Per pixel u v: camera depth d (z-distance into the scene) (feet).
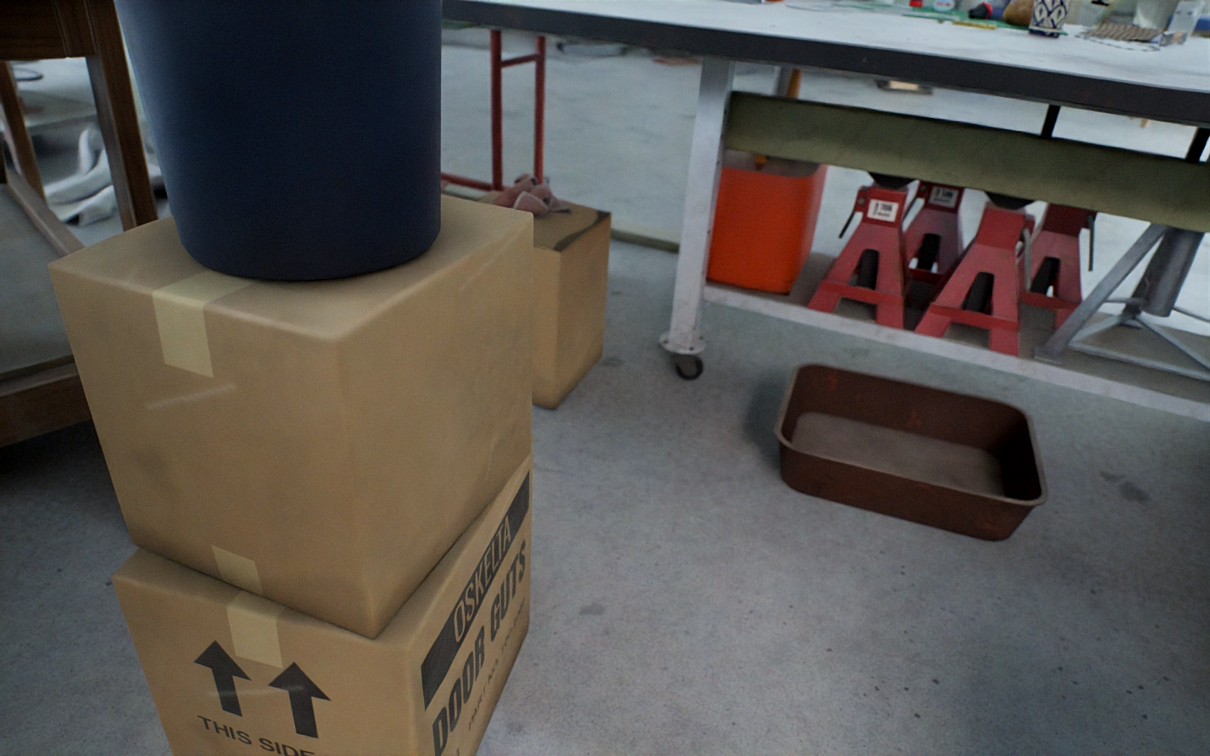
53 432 4.861
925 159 4.627
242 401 1.980
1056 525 4.676
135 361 2.076
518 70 17.262
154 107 1.868
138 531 2.473
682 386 5.822
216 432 2.067
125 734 3.141
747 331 6.701
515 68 17.460
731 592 4.039
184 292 1.948
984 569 4.310
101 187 8.567
